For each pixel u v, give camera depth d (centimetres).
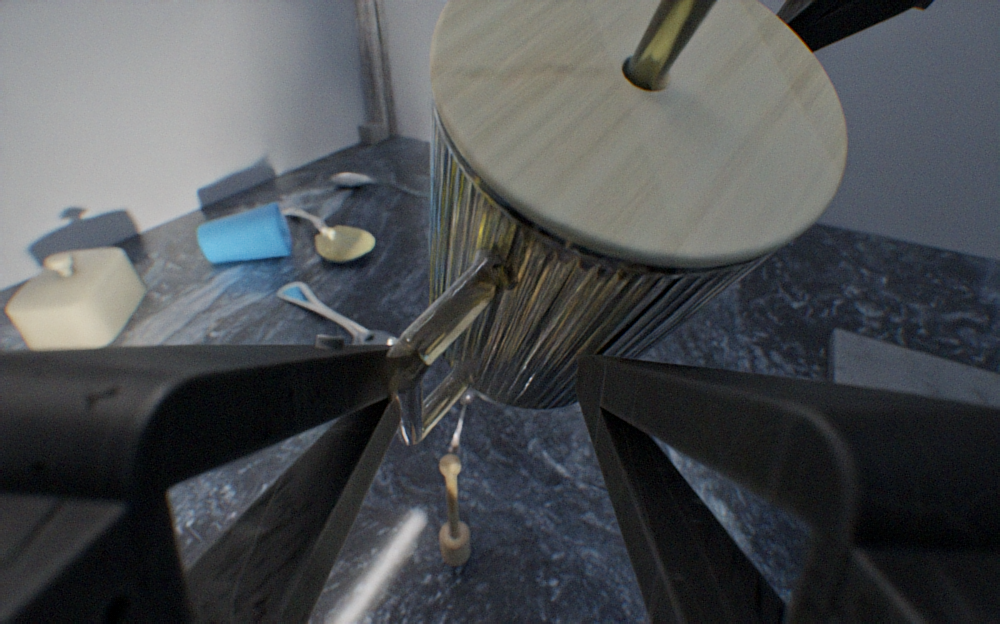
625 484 8.1
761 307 57.7
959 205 65.8
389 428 9.6
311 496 7.5
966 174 63.7
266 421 5.3
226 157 78.3
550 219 6.8
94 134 62.0
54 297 47.6
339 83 93.6
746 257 7.0
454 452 40.7
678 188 7.3
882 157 67.1
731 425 5.0
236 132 78.5
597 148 7.4
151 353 5.1
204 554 6.6
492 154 7.0
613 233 6.8
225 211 76.2
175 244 67.8
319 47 87.2
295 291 58.7
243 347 6.7
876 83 63.3
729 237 7.0
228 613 6.0
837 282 62.2
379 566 33.3
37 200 59.1
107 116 62.6
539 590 32.2
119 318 52.7
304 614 6.6
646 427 7.2
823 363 50.1
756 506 37.2
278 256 65.6
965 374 46.4
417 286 60.3
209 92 72.9
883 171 67.9
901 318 56.3
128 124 65.0
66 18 56.3
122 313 53.3
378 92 98.5
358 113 100.2
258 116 81.0
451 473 27.2
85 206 63.6
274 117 83.6
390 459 40.2
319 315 55.4
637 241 6.8
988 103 59.2
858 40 62.0
